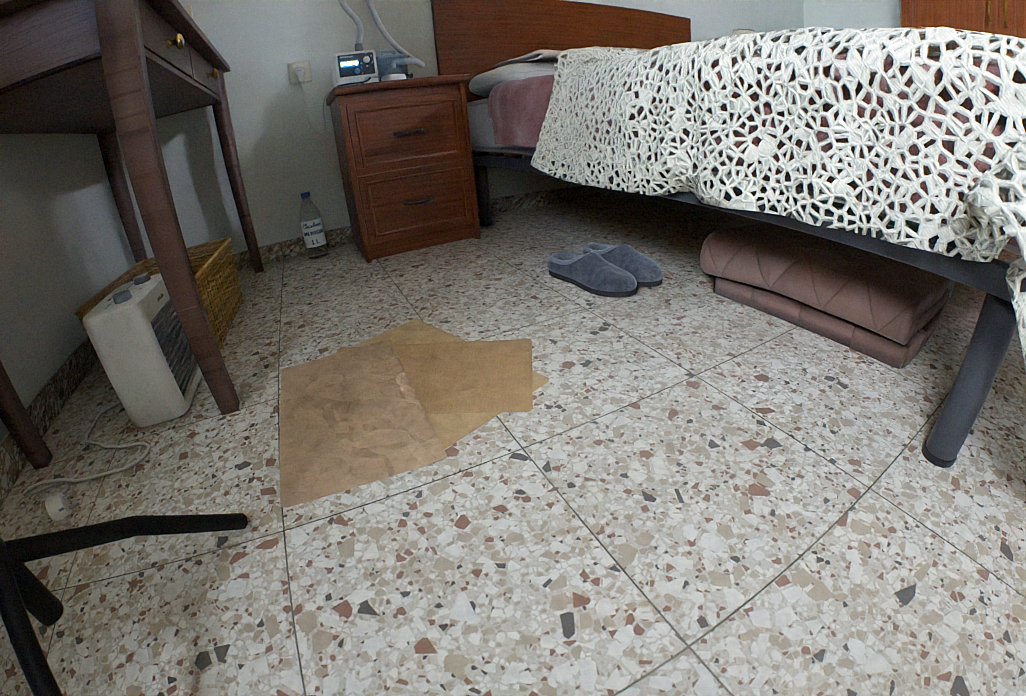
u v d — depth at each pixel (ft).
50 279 2.620
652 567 1.351
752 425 1.923
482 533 1.553
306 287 4.230
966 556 1.060
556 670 1.072
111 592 1.230
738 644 1.053
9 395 1.672
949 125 1.035
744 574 1.263
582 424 2.078
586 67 2.810
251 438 2.123
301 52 4.489
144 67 1.551
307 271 4.733
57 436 2.141
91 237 3.431
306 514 1.659
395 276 4.244
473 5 4.978
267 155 4.817
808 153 1.583
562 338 2.854
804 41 1.439
